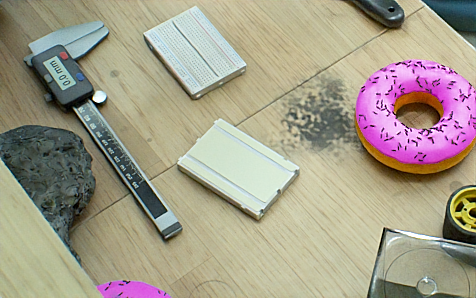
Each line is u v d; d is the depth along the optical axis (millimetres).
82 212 858
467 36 1938
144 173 881
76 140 857
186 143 900
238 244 845
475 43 1934
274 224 857
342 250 845
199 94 924
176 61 939
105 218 856
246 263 836
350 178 884
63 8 984
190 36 956
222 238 848
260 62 953
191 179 879
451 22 1914
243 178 870
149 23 976
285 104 927
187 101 926
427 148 864
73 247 840
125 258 835
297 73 947
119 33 968
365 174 887
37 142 835
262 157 883
